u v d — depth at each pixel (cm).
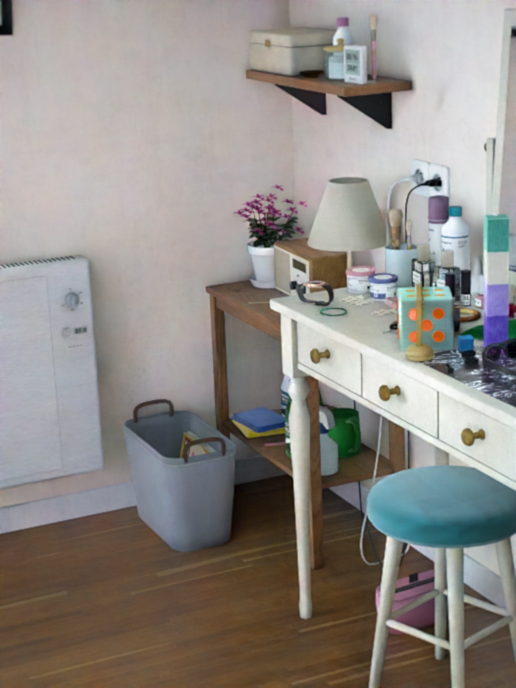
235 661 318.1
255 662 317.3
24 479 381.4
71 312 376.0
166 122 384.4
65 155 374.9
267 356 413.7
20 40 363.1
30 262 372.1
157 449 400.1
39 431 379.8
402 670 311.5
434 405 266.5
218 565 365.9
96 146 377.8
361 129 365.3
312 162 392.8
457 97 323.3
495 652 317.6
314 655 319.3
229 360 408.8
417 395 271.7
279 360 415.6
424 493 287.2
